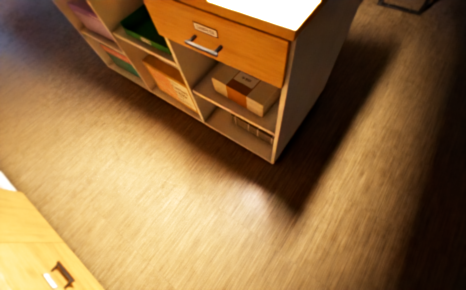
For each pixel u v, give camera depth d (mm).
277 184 1188
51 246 968
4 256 747
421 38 1587
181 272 1035
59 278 833
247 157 1279
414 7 1750
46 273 812
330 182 1166
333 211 1097
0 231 839
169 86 1265
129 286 1028
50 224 1204
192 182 1239
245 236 1082
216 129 1261
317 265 997
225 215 1138
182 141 1371
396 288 932
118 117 1512
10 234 863
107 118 1518
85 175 1325
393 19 1709
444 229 1016
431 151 1192
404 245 1001
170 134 1405
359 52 1581
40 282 757
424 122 1276
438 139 1220
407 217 1053
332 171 1193
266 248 1049
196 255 1063
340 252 1012
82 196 1263
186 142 1365
